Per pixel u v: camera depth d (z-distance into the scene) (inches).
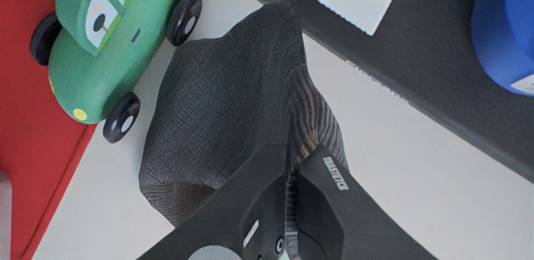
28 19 12.71
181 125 10.87
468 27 10.78
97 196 12.39
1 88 12.75
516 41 9.26
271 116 8.49
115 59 10.95
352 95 11.60
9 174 12.64
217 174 10.41
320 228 5.69
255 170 6.05
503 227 11.07
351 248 4.61
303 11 11.28
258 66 9.99
